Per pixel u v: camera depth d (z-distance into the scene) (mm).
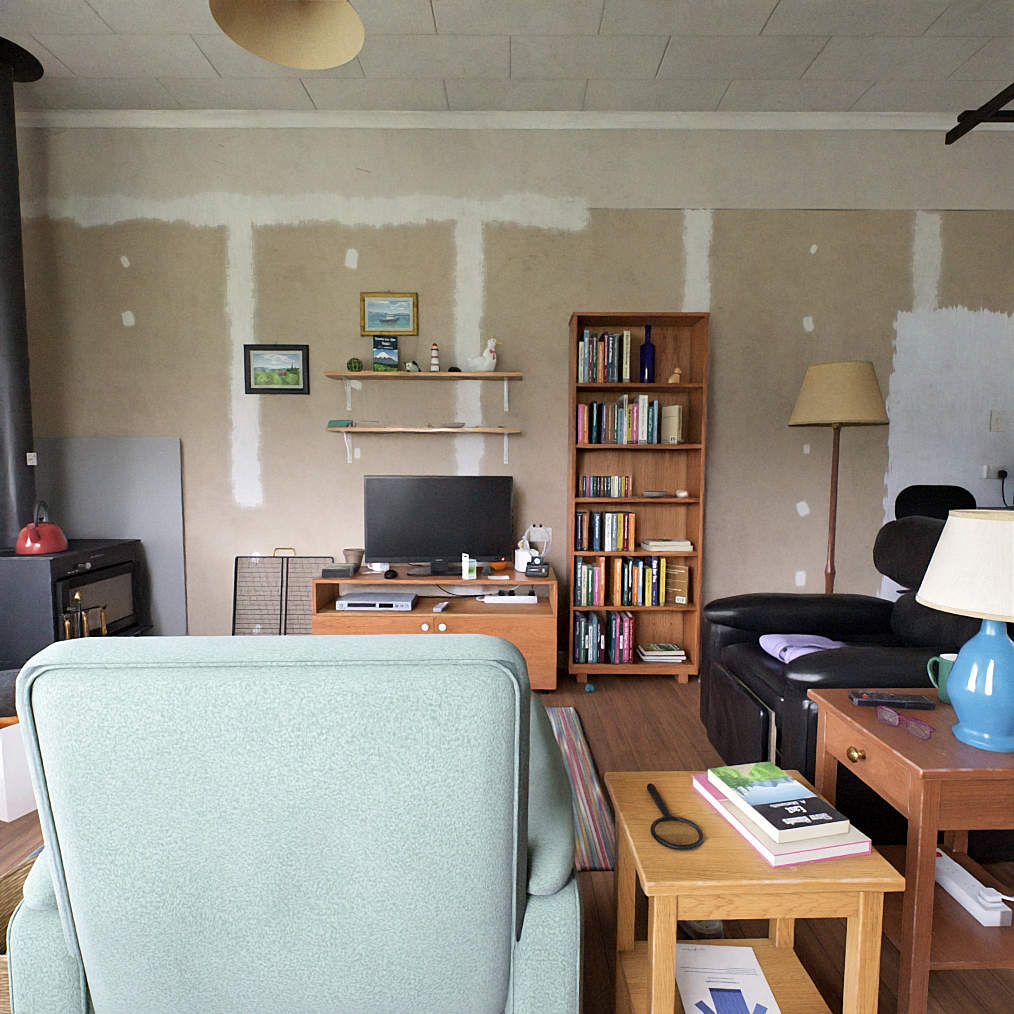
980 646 1253
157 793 748
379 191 3240
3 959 1158
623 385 3068
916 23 2512
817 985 1349
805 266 3264
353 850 777
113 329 3301
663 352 3284
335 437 3343
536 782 1043
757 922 1534
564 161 3225
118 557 3070
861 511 3366
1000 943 1267
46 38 2626
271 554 3395
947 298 3274
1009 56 2712
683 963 1206
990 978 1370
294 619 3423
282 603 3416
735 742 2065
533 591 3202
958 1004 1303
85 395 3329
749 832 1026
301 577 3369
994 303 3276
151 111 3158
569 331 3257
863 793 1654
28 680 732
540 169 3229
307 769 745
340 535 3385
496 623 2937
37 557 2600
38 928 827
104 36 2612
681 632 3404
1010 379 3307
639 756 2398
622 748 2465
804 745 1667
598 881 1681
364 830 768
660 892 933
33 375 3321
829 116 3159
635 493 3344
